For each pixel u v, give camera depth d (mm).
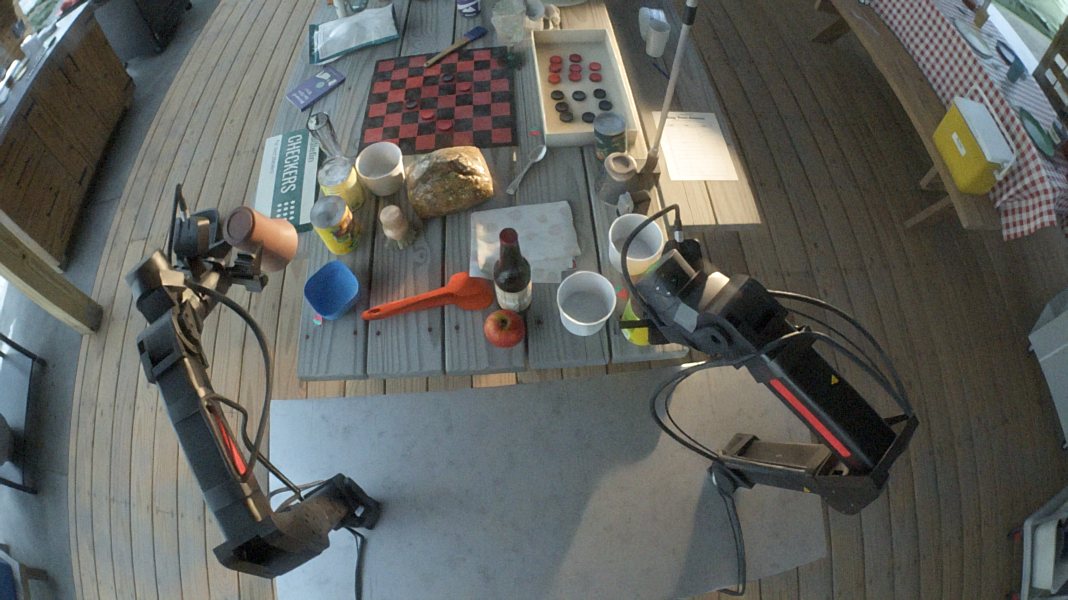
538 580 762
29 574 1030
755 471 605
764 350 457
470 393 896
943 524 1362
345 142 1105
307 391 1638
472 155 991
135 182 2048
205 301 545
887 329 1706
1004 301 1752
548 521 804
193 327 470
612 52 1175
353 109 1150
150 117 2257
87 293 1781
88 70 1755
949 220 1936
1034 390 1551
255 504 406
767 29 2458
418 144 1091
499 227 993
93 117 1899
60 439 1474
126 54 2396
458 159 967
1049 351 1452
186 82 2360
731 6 2539
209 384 463
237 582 1330
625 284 953
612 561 774
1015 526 1291
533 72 1191
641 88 1592
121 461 1471
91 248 1888
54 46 1376
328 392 1625
